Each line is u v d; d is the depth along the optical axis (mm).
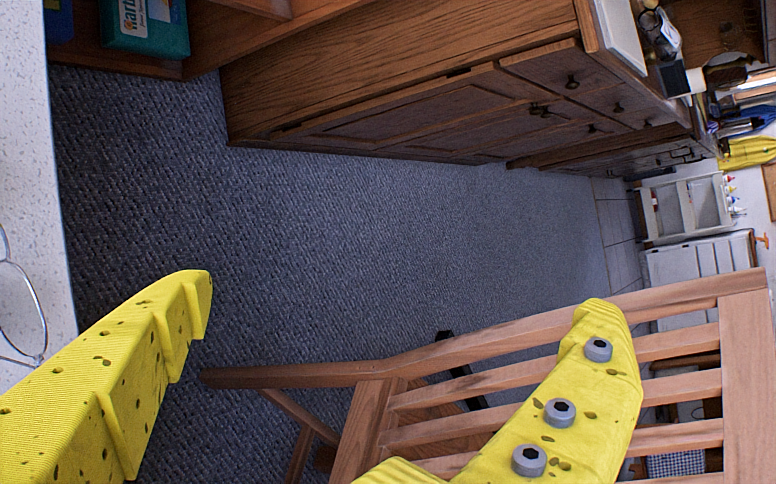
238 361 1471
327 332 1752
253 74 1514
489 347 999
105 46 1190
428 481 56
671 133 2608
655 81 1635
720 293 782
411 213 2226
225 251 1499
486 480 69
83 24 1168
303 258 1724
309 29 1426
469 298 2477
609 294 4182
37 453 71
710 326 769
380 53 1336
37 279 347
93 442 81
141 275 1293
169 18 1292
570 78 1370
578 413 80
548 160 2894
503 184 2953
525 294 2951
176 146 1426
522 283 2942
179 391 1318
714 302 797
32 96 360
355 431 1114
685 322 4877
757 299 750
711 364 5090
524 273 2982
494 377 956
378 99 1376
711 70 2618
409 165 2272
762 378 686
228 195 1537
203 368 1377
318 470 1622
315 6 1183
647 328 5029
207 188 1484
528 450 71
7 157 342
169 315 103
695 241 4948
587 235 3962
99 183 1243
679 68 1664
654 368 4843
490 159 2511
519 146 2314
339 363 1202
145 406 96
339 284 1832
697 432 697
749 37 2119
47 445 72
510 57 1223
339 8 1152
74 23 1151
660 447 719
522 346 976
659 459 3635
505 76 1306
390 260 2069
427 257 2265
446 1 1254
